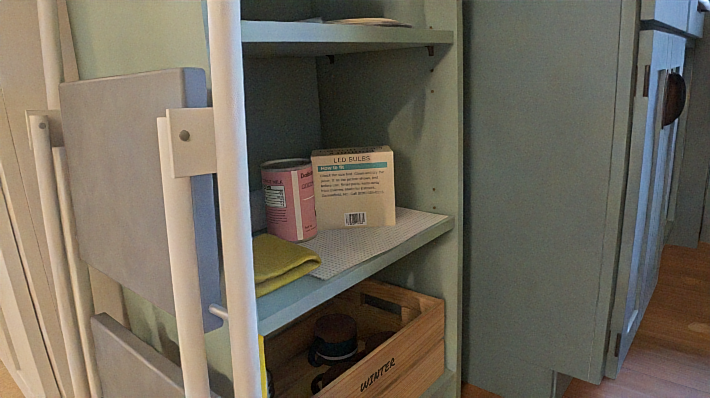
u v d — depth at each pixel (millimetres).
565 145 711
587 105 675
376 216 725
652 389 882
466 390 929
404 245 660
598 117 670
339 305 970
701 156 1441
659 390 877
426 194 794
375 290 889
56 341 620
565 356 794
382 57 784
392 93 789
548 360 817
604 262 714
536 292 802
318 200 715
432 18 706
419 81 749
